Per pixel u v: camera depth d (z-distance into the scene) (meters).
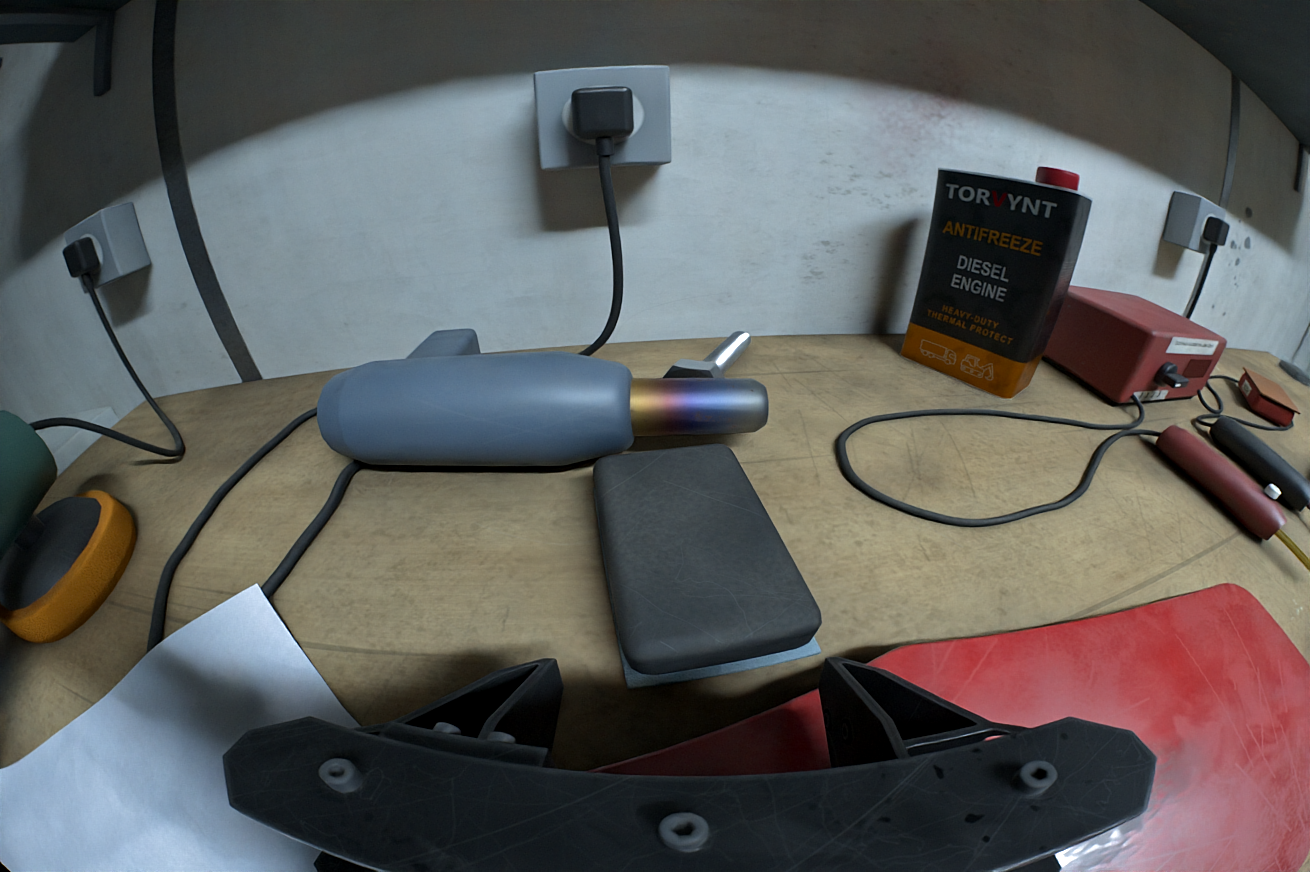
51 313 0.241
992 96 0.255
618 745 0.115
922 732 0.074
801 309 0.399
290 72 0.188
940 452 0.249
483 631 0.154
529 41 0.217
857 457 0.248
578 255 0.345
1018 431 0.266
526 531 0.203
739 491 0.183
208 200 0.242
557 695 0.099
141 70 0.119
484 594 0.170
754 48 0.236
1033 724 0.088
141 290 0.273
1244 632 0.085
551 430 0.204
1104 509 0.194
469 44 0.211
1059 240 0.217
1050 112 0.259
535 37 0.215
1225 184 0.277
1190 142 0.248
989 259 0.265
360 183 0.272
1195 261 0.369
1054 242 0.220
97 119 0.130
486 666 0.140
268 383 0.360
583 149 0.249
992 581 0.165
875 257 0.367
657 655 0.122
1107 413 0.284
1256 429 0.251
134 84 0.126
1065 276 0.242
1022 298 0.258
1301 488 0.144
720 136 0.287
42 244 0.183
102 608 0.119
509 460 0.218
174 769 0.064
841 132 0.287
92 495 0.163
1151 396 0.283
